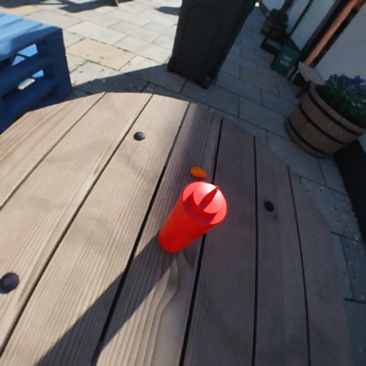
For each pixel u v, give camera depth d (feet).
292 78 9.571
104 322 0.764
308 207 1.550
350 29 6.770
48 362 0.617
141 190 1.193
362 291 3.287
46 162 1.107
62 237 0.948
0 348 0.593
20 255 0.802
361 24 6.191
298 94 7.869
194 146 1.564
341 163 5.605
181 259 1.021
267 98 6.946
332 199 4.640
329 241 1.402
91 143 1.285
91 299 0.798
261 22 18.613
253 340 0.899
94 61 5.098
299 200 1.566
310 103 4.931
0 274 0.732
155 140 1.476
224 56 5.375
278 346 0.883
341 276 3.363
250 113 5.855
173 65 5.830
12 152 1.072
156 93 4.998
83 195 1.066
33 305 0.713
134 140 1.414
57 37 3.013
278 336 0.913
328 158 5.806
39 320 0.690
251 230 1.257
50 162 1.115
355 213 4.613
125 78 5.012
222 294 0.972
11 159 1.046
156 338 0.781
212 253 1.090
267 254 1.186
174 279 0.952
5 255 0.780
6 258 0.775
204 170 1.444
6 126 2.709
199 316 0.882
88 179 1.129
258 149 1.803
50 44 2.936
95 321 0.754
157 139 1.488
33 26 2.849
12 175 0.996
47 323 0.694
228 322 0.898
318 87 5.478
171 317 0.848
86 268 0.864
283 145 5.367
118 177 1.198
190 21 4.630
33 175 1.037
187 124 1.704
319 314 1.039
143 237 1.031
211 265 1.047
